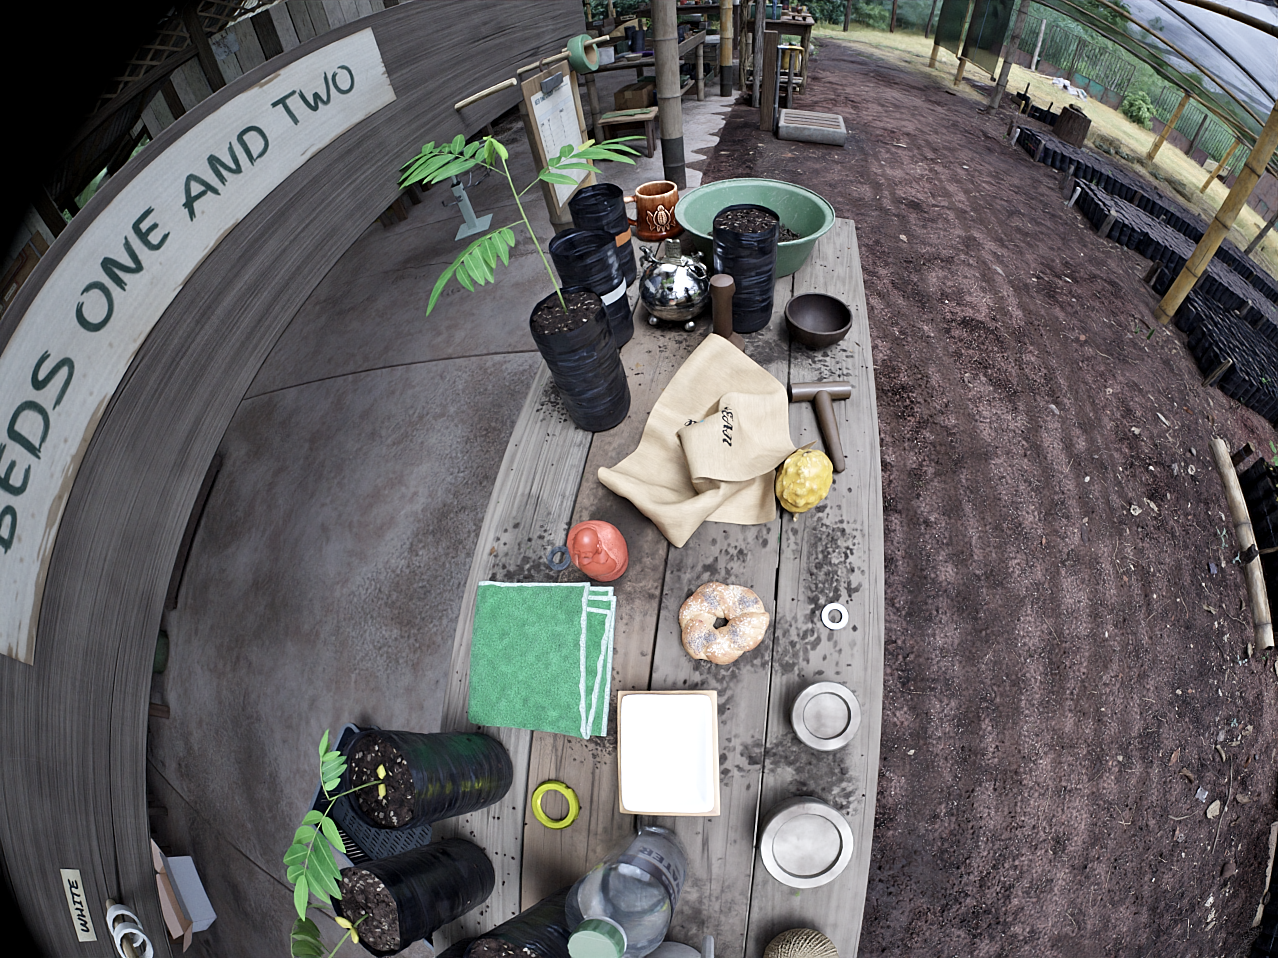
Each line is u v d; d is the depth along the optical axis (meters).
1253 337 1.619
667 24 0.937
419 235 1.810
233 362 0.155
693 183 1.853
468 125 0.284
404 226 1.882
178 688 0.942
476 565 0.516
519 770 0.441
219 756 0.888
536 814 0.416
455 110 0.253
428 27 0.143
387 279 1.666
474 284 1.583
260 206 0.121
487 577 0.511
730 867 0.415
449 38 0.176
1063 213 2.058
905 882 0.920
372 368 1.434
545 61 0.294
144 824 0.075
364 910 0.227
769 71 1.737
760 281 0.545
